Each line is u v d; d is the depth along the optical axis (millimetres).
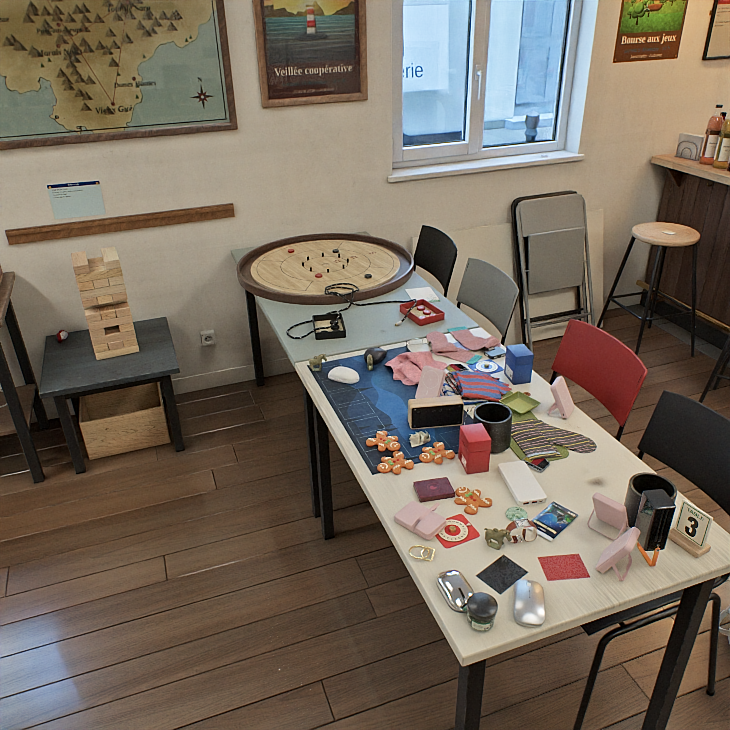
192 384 3463
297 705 1931
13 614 2244
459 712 1412
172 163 2938
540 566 1401
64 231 2903
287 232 3266
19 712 1934
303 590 2303
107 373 2759
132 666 2058
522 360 2004
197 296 3259
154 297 3188
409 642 2108
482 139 3531
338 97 3031
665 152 3824
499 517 1534
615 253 4042
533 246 3579
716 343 3752
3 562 2454
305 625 2175
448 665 2033
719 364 2963
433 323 2434
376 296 2659
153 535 2557
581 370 2290
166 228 3058
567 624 1283
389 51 3036
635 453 2927
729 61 3689
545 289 3693
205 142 2945
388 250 3066
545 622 1277
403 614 2204
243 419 3241
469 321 2441
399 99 3258
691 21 3494
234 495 2750
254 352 3407
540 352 3757
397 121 3305
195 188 3021
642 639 2096
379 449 1760
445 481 1631
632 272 4160
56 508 2707
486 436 1643
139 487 2810
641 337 3519
